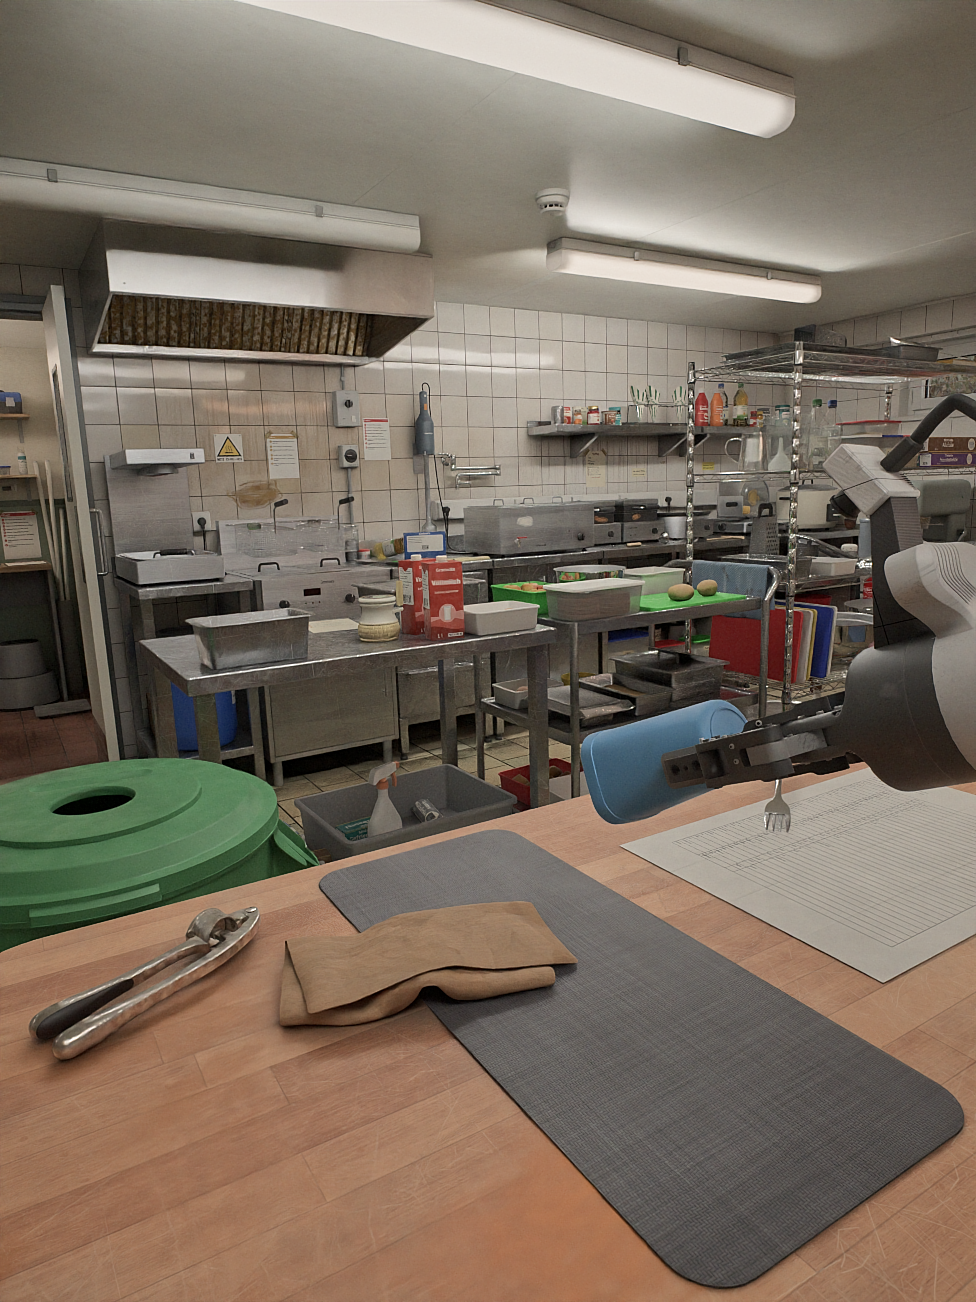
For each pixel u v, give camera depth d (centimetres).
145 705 391.5
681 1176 44.2
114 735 338.9
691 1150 46.0
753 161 258.5
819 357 275.4
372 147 238.7
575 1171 45.1
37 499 534.2
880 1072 51.4
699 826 90.0
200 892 122.0
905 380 346.5
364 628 209.3
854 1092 49.8
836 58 195.7
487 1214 42.6
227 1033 57.9
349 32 178.1
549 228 319.7
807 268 392.6
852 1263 39.1
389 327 385.7
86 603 336.2
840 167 265.4
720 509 514.6
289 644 189.8
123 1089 52.6
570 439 490.4
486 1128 48.4
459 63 193.0
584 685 274.7
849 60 196.8
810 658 290.4
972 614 37.2
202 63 188.4
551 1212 42.5
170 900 118.5
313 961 62.3
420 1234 41.6
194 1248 41.1
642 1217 41.8
